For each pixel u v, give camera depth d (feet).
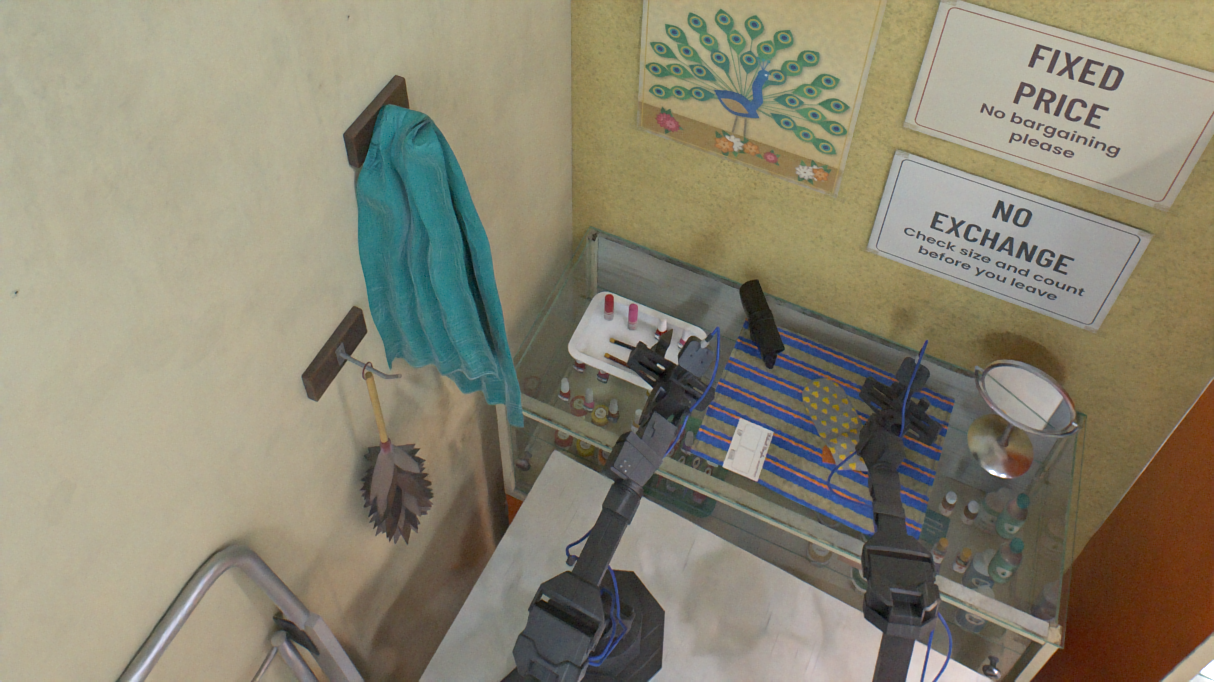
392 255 4.747
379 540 6.013
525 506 6.283
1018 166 5.781
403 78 4.555
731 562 6.097
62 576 3.428
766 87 6.161
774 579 6.037
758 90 6.203
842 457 6.443
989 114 5.618
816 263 6.991
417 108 4.873
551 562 6.049
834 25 5.674
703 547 6.153
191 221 3.526
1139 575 6.380
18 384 2.995
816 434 6.604
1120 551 6.878
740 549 6.154
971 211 6.104
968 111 5.663
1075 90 5.303
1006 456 6.511
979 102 5.595
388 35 4.419
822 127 6.176
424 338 5.314
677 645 5.752
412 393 5.837
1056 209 5.834
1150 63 5.037
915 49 5.577
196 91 3.356
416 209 4.591
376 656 6.539
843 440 6.537
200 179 3.506
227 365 3.989
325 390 4.706
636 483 4.986
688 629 5.816
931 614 4.744
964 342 6.873
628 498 4.950
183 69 3.267
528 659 4.543
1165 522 6.215
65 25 2.778
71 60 2.832
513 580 5.965
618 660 5.489
